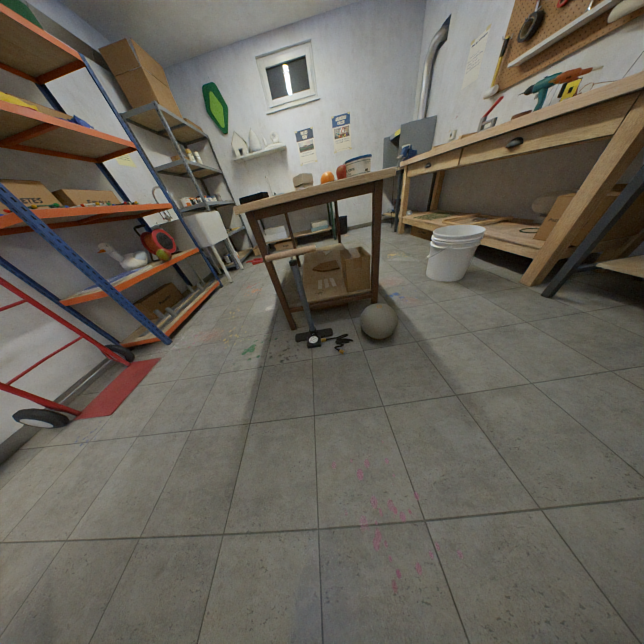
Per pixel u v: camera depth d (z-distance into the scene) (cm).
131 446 71.0
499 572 33.6
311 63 210.7
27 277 92.8
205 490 54.3
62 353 101.1
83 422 86.3
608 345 64.8
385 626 31.6
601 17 85.0
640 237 84.4
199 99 221.7
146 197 174.8
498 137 102.7
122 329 134.5
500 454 47.5
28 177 99.0
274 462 57.1
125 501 55.8
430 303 108.1
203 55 199.5
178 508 51.9
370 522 42.6
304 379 81.7
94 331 117.5
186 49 188.8
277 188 290.9
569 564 32.7
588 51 92.1
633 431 45.2
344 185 62.7
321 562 39.1
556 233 85.2
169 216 200.6
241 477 55.4
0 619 40.4
